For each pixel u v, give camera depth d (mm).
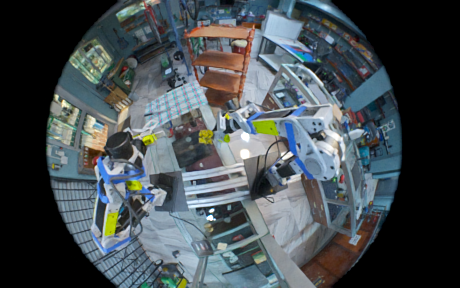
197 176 492
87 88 695
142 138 262
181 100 665
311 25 1421
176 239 1127
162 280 488
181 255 1025
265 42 1731
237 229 653
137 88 2009
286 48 1215
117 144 135
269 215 1258
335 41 1042
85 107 746
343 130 1669
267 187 460
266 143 1565
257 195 460
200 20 1877
